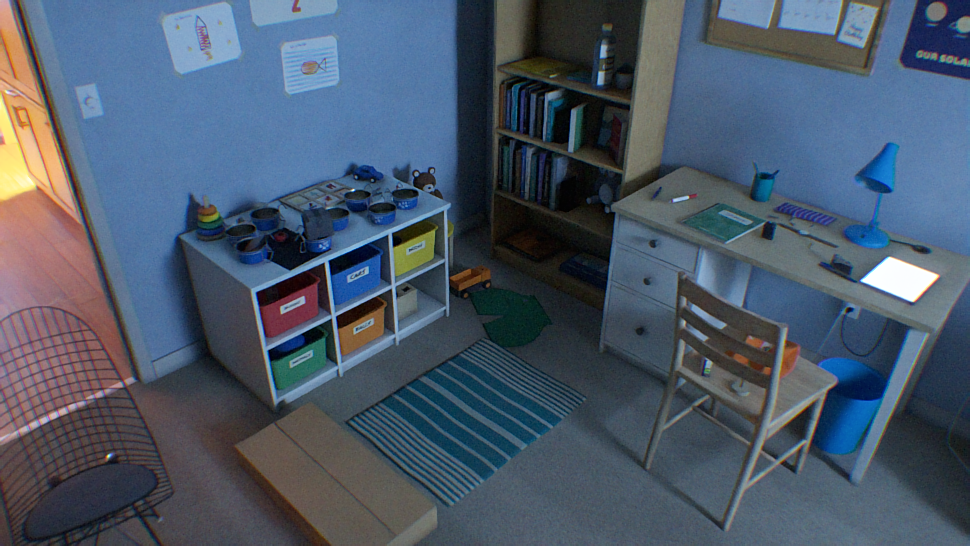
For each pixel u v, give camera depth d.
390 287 3.012
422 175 3.404
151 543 2.260
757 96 2.773
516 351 3.157
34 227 4.163
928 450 2.634
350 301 2.899
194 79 2.617
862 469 2.443
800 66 2.610
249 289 2.459
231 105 2.768
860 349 2.867
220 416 2.779
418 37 3.335
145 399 2.860
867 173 2.259
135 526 2.317
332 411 2.811
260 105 2.862
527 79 3.490
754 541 2.285
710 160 3.031
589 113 3.367
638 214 2.688
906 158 2.469
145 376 2.931
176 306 2.927
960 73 2.252
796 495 2.450
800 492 2.462
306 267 2.599
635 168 3.038
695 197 2.825
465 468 2.548
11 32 3.546
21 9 2.137
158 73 2.511
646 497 2.444
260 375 2.748
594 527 2.334
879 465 2.570
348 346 3.003
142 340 2.853
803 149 2.723
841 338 2.909
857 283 2.268
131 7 2.359
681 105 3.028
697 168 3.091
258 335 2.592
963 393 2.633
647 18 2.663
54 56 2.231
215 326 2.917
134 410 2.802
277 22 2.775
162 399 2.861
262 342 2.605
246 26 2.688
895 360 2.778
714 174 3.043
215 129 2.757
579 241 3.738
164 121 2.594
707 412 2.818
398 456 2.596
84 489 1.933
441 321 3.354
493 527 2.332
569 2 3.204
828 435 2.584
